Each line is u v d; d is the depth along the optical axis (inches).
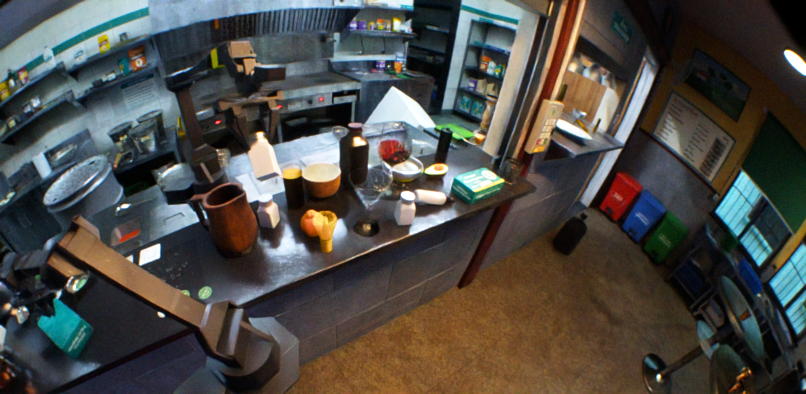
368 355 65.59
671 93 60.42
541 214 78.79
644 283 86.16
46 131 59.55
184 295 15.55
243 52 16.29
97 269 11.16
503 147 43.10
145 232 39.27
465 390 60.79
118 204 44.31
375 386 60.98
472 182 36.43
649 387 57.23
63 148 63.73
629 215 100.96
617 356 65.59
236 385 19.38
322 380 61.21
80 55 47.99
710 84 38.94
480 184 36.32
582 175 77.35
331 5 73.32
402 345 67.56
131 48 62.50
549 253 91.43
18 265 10.92
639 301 79.79
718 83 34.66
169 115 92.85
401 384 61.48
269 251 29.59
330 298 48.27
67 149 65.19
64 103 58.45
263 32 82.95
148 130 72.78
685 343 67.31
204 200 24.24
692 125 58.24
